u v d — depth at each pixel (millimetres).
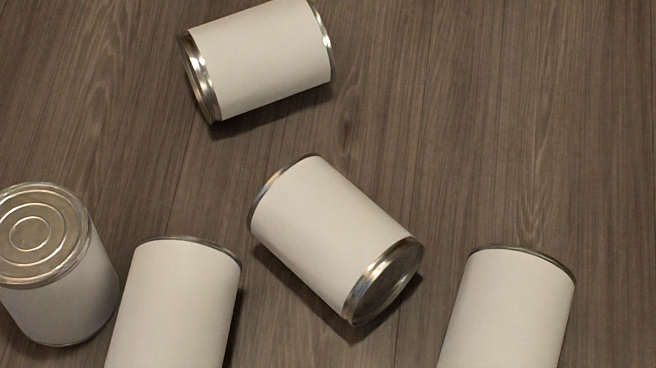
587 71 917
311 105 901
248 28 843
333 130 888
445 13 951
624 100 901
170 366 700
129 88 911
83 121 894
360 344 789
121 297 811
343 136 884
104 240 836
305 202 761
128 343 711
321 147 879
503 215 844
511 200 851
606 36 936
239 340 792
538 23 944
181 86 912
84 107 902
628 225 839
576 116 893
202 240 747
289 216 762
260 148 879
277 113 897
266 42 840
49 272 703
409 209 848
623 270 819
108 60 927
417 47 932
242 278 818
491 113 895
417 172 866
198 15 952
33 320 749
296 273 778
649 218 842
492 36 937
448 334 736
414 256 786
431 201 852
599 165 868
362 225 752
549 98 902
